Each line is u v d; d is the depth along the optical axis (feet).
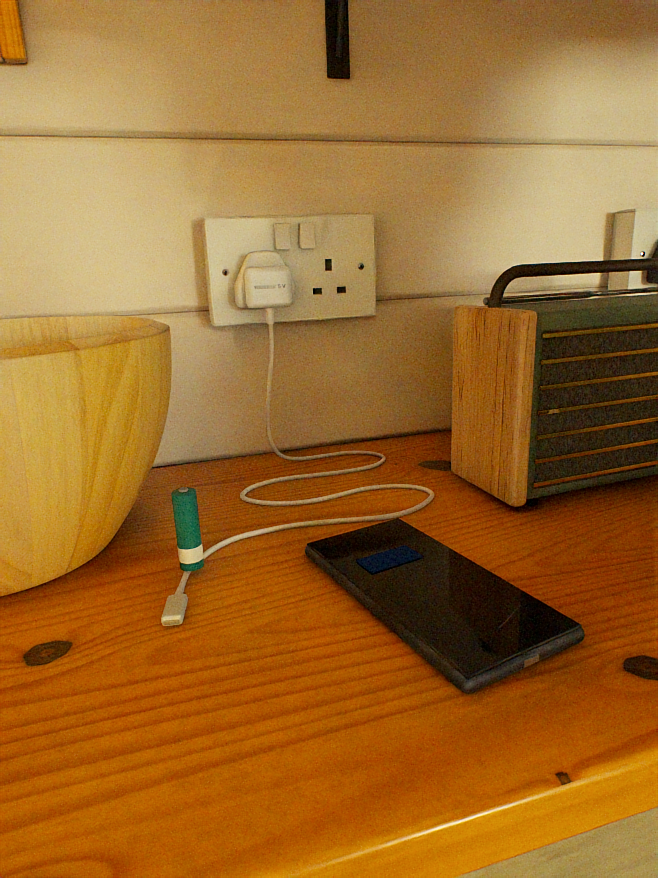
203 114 1.627
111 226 1.631
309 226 1.655
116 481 1.126
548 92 1.892
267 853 0.611
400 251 1.885
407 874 0.639
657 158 2.063
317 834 0.629
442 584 1.044
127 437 1.103
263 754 0.735
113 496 1.143
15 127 1.513
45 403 0.939
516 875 0.763
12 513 0.981
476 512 1.410
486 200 1.923
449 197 1.885
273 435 1.924
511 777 0.688
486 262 1.980
